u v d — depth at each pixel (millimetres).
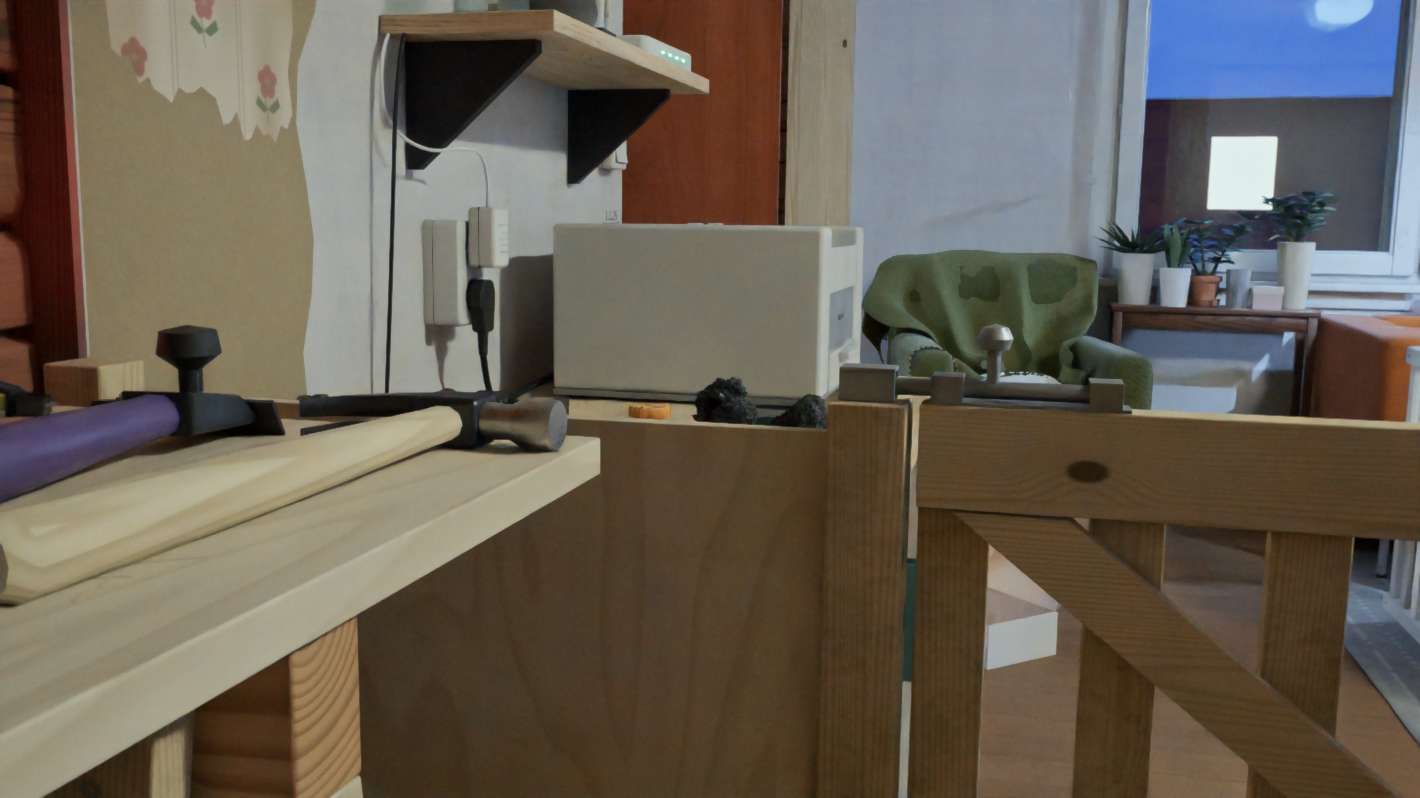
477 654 809
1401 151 4131
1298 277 4092
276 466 496
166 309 964
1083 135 4381
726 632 765
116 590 402
